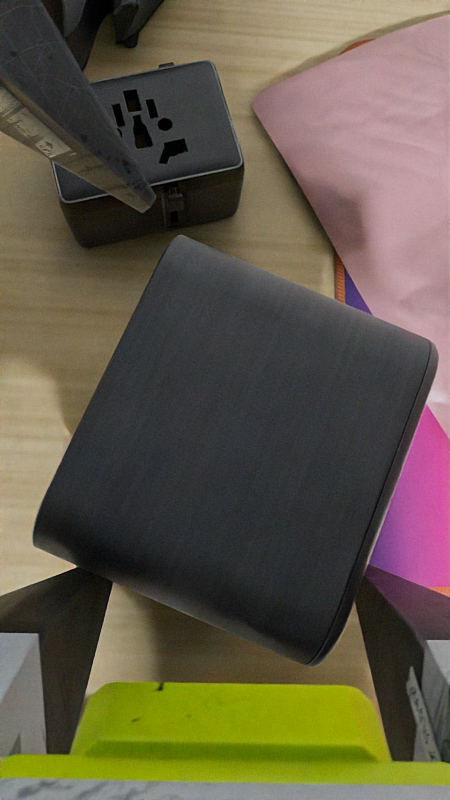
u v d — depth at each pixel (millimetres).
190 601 133
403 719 109
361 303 243
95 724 65
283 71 266
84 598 129
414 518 227
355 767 61
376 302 239
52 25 102
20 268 241
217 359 140
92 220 220
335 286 245
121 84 216
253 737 62
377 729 67
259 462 136
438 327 233
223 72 264
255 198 253
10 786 58
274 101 253
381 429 139
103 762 61
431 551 225
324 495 135
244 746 61
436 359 145
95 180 121
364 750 61
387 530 226
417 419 140
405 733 108
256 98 257
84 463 133
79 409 231
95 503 132
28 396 231
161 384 138
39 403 230
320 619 130
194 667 215
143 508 132
